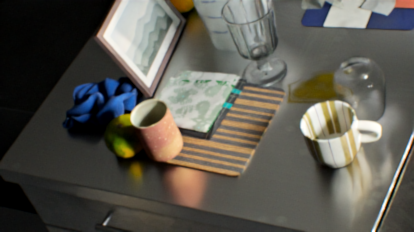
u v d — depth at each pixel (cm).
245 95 174.7
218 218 158.5
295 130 165.7
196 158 167.0
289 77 175.4
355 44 176.7
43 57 353.7
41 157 179.1
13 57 358.9
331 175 156.4
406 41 173.4
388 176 152.9
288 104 170.6
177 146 166.8
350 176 155.1
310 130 158.2
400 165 153.9
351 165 156.7
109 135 169.7
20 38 366.2
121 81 184.5
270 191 157.6
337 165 155.7
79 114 180.1
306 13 186.6
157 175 167.4
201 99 175.9
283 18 187.7
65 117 185.2
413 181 150.8
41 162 178.2
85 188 171.2
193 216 161.7
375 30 177.8
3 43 367.1
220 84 177.6
